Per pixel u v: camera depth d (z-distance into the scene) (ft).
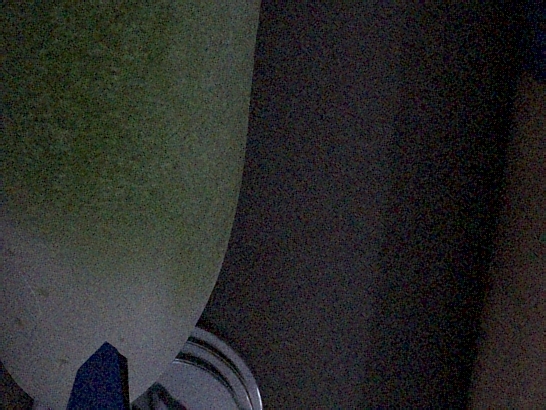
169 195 1.220
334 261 1.536
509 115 1.496
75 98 1.163
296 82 1.454
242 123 1.257
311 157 1.488
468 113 1.490
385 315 1.569
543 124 1.373
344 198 1.510
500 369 1.476
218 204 1.272
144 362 1.339
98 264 1.240
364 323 1.569
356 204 1.514
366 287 1.553
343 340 1.574
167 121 1.181
